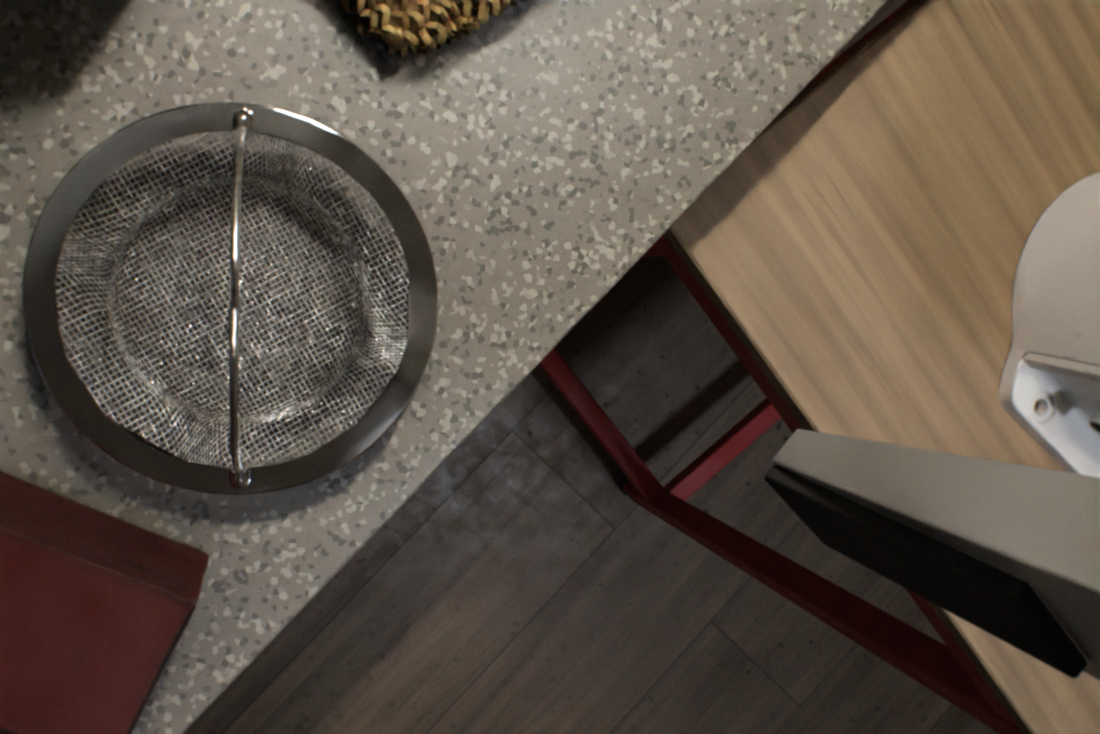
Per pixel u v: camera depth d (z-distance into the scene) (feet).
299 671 4.091
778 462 0.355
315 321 1.076
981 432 1.825
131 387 0.976
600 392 4.308
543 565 4.314
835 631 4.710
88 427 0.958
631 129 1.146
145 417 1.042
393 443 1.110
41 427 1.018
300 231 1.061
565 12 1.114
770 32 1.178
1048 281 1.754
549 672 4.366
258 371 1.066
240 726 4.051
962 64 1.747
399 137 1.081
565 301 1.145
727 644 4.573
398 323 1.099
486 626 4.274
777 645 4.639
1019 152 1.792
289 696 4.090
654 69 1.146
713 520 3.513
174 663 1.072
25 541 0.868
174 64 1.018
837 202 1.710
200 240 1.038
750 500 4.536
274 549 1.087
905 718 4.853
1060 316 1.727
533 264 1.131
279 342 1.069
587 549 4.359
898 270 1.752
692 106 1.162
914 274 1.761
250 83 1.038
